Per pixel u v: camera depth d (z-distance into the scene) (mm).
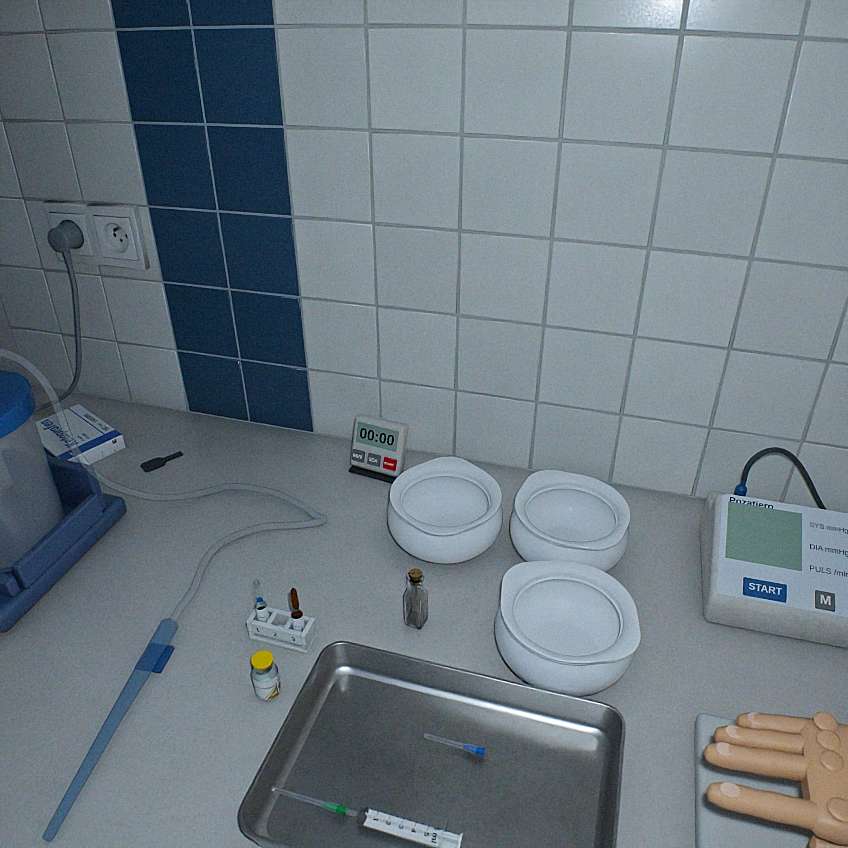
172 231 866
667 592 710
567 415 836
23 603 671
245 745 567
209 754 560
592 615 666
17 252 959
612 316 757
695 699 601
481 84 675
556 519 794
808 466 777
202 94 763
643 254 713
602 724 572
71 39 772
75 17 757
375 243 795
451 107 694
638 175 675
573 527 787
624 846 495
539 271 755
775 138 623
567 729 577
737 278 697
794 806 406
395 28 671
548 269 753
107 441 913
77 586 720
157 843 498
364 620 682
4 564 704
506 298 782
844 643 639
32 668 630
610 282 738
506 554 761
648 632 666
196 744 568
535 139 688
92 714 590
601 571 648
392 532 743
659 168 666
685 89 625
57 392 1069
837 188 628
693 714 589
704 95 623
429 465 794
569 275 747
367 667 626
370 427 868
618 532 694
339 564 749
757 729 459
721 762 445
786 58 588
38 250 947
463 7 645
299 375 923
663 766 549
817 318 693
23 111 839
